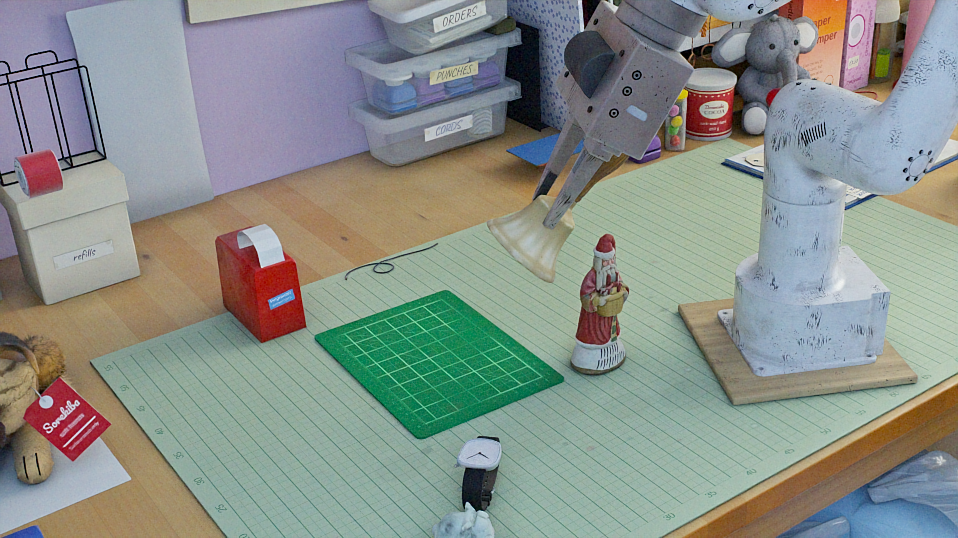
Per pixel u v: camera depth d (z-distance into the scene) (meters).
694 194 1.604
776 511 1.137
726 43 1.766
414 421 1.167
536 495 1.061
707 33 1.800
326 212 1.620
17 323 1.391
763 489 1.057
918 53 1.009
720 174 1.658
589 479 1.077
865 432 1.123
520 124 1.874
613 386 1.208
